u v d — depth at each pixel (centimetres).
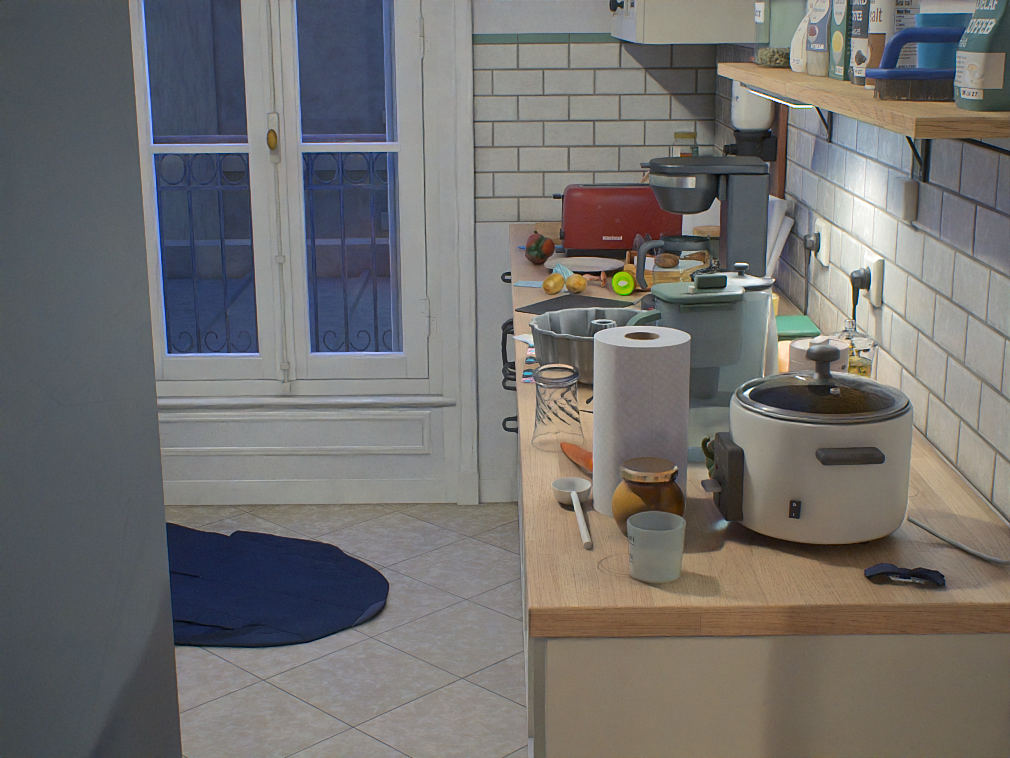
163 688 23.1
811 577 168.3
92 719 18.3
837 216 277.4
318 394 459.8
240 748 312.4
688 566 171.9
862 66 203.6
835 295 279.6
